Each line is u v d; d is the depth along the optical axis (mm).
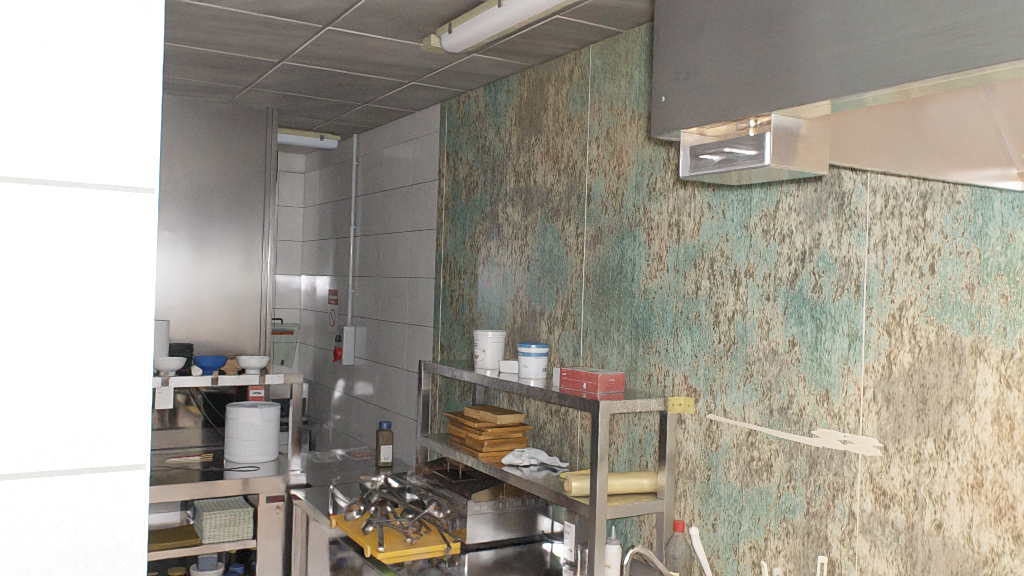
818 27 974
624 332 2966
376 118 4794
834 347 2209
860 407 2137
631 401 2601
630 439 2922
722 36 1107
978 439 1876
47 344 583
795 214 2331
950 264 1942
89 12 593
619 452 2972
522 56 3395
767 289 2411
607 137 3082
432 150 4374
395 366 4717
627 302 2956
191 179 4375
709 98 1125
